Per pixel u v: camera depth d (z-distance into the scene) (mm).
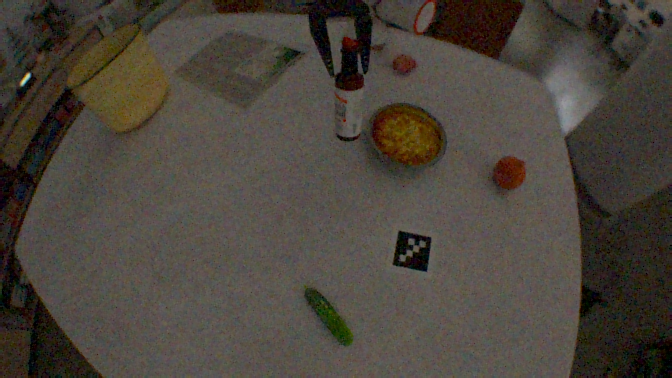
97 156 549
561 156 567
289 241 463
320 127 579
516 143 577
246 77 662
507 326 386
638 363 758
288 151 549
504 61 2130
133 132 583
